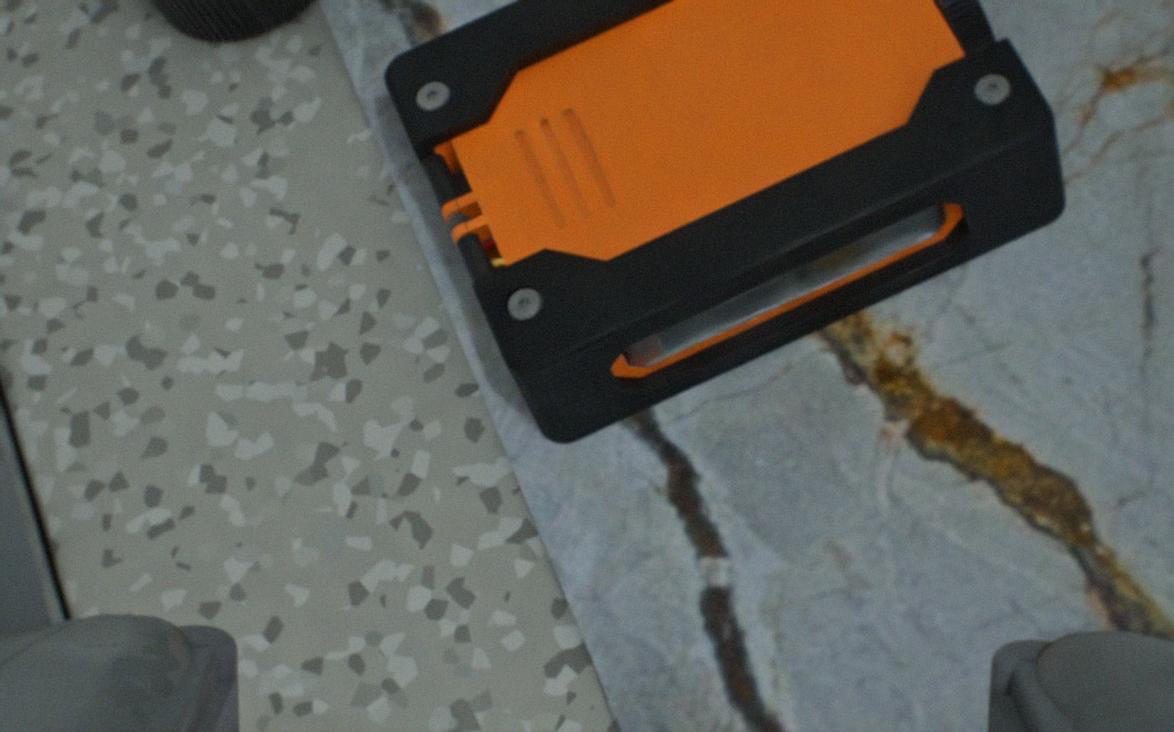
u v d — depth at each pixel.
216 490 0.291
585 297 0.270
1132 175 0.282
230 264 0.305
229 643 0.131
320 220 0.305
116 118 0.320
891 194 0.267
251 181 0.310
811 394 0.278
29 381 0.304
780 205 0.269
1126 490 0.265
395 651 0.277
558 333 0.268
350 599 0.281
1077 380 0.272
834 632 0.265
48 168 0.318
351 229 0.304
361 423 0.291
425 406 0.290
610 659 0.269
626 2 0.286
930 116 0.271
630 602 0.271
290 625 0.281
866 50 0.279
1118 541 0.263
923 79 0.275
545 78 0.286
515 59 0.286
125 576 0.289
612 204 0.277
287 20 0.319
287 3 0.317
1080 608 0.260
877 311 0.281
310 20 0.320
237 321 0.301
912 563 0.266
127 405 0.299
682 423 0.280
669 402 0.282
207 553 0.288
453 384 0.291
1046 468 0.268
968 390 0.274
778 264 0.268
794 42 0.281
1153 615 0.258
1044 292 0.278
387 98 0.310
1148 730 0.120
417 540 0.282
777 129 0.276
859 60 0.278
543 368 0.268
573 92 0.285
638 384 0.278
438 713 0.272
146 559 0.289
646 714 0.265
